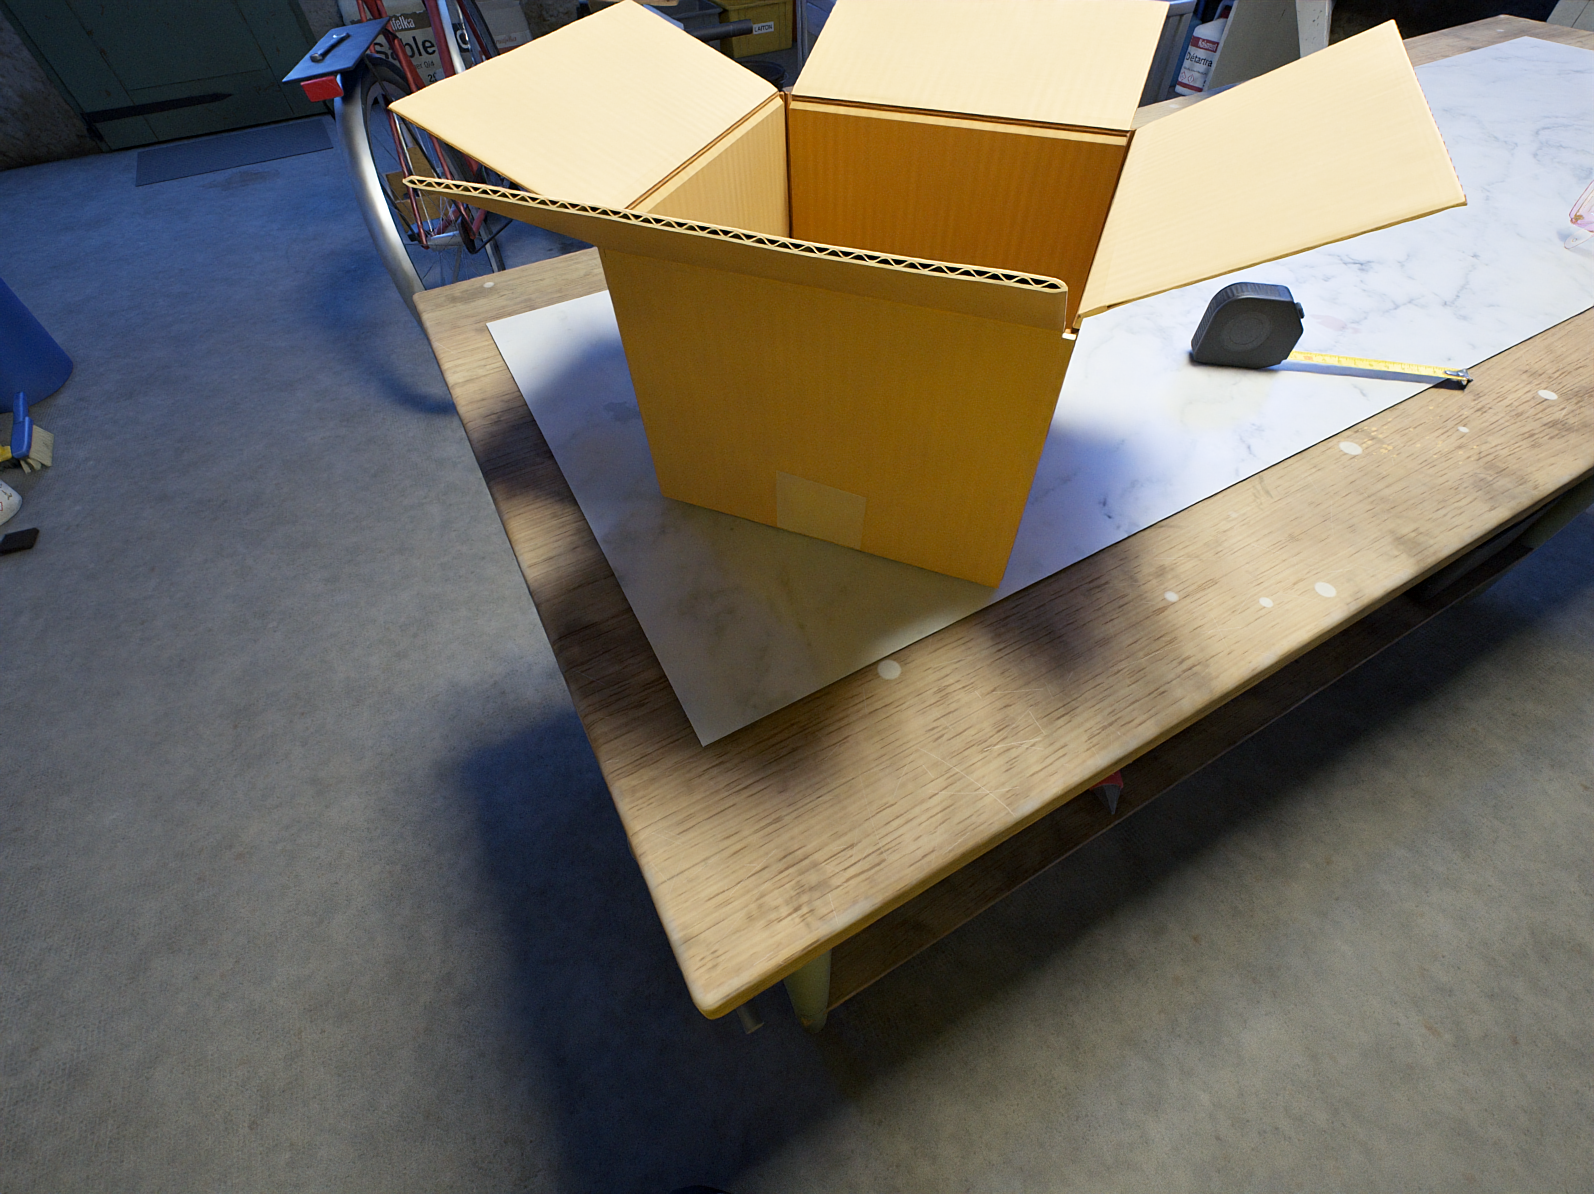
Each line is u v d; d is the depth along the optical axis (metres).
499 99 0.318
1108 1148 0.846
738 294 0.289
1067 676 0.334
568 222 0.221
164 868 1.084
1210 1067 0.894
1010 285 0.161
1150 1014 0.932
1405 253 0.580
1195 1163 0.835
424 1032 0.938
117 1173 0.852
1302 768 1.144
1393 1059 0.895
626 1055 0.917
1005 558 0.344
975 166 0.401
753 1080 0.896
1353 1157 0.835
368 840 1.104
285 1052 0.927
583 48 0.361
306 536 1.533
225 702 1.270
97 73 2.856
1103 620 0.354
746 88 0.395
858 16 0.425
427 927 1.021
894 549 0.371
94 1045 0.937
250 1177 0.847
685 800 0.299
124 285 2.275
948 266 0.168
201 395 1.877
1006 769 0.305
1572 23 1.692
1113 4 0.395
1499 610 1.335
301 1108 0.889
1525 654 1.272
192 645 1.353
